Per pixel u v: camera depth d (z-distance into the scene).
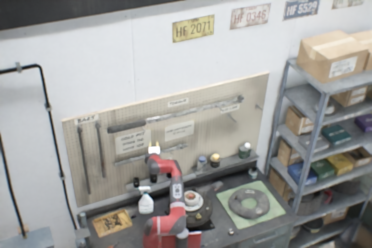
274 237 3.653
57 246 3.683
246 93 3.484
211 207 3.455
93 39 2.725
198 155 3.682
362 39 3.399
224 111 3.503
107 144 3.222
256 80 3.445
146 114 3.204
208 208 3.384
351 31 3.588
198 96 3.302
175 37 2.948
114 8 2.638
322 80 3.186
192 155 3.653
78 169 3.251
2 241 2.605
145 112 3.189
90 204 3.550
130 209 3.648
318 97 3.540
